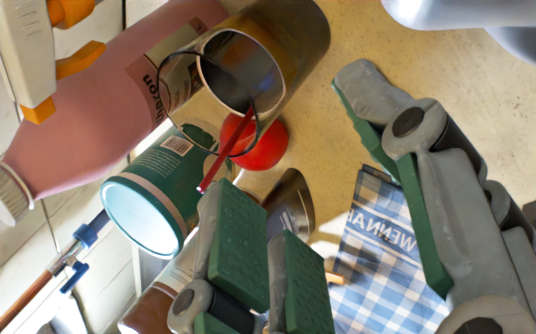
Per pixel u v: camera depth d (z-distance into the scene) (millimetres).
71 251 645
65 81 356
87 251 748
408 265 529
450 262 76
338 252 584
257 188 597
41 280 614
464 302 67
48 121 338
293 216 528
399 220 494
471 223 82
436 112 101
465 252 77
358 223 531
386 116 116
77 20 281
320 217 568
